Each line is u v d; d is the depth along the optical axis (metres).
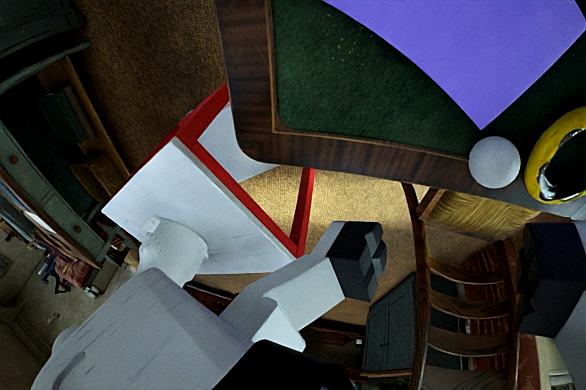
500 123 0.105
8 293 3.830
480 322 0.803
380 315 1.747
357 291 0.053
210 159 0.352
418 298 0.431
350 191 1.086
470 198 0.397
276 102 0.178
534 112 0.082
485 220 0.415
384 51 0.116
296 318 0.057
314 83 0.154
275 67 0.155
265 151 0.222
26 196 0.744
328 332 2.720
